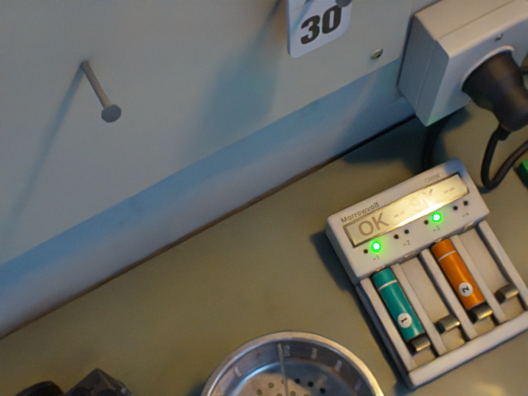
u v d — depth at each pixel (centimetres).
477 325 47.7
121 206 43.9
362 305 49.8
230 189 50.1
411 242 48.5
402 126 55.0
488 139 54.2
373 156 54.1
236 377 46.6
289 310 49.9
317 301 50.0
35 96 28.9
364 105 49.8
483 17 41.5
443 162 53.7
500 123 43.9
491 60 43.3
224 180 48.4
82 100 30.8
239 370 45.8
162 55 31.1
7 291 45.5
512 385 47.1
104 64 29.5
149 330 49.8
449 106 47.3
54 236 39.8
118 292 50.9
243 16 31.7
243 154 46.6
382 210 48.9
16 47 26.0
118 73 30.5
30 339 49.9
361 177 53.5
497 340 46.0
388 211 48.9
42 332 50.0
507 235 51.2
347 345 48.8
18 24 25.1
